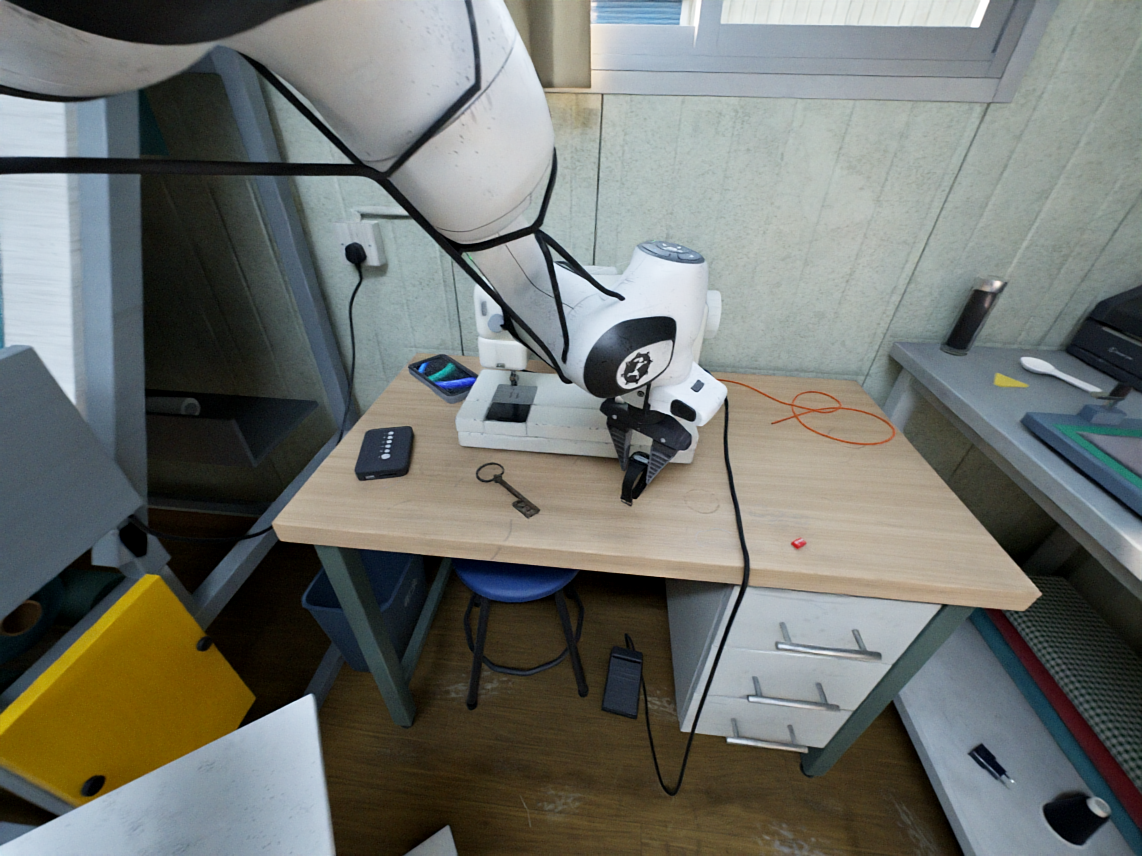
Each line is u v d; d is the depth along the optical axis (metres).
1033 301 0.908
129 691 0.616
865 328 0.971
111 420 0.593
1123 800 0.807
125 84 0.152
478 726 1.091
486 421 0.740
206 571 1.435
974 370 0.854
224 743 0.407
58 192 0.558
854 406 0.927
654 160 0.834
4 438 0.468
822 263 0.906
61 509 0.523
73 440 0.530
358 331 1.094
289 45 0.179
